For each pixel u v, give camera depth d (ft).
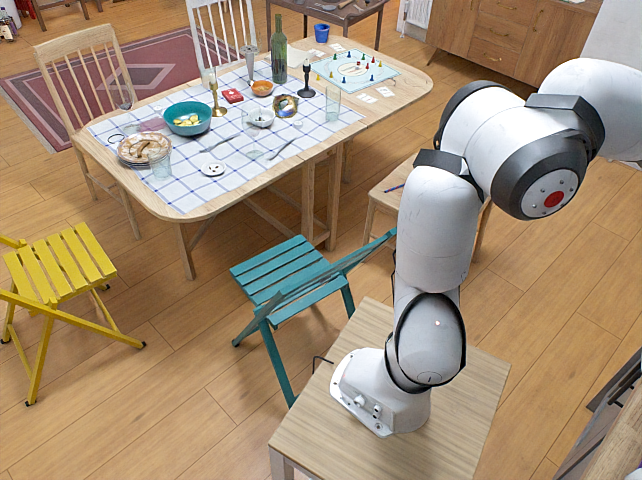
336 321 7.284
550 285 7.901
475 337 7.158
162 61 12.931
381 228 8.719
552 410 6.398
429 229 2.063
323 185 9.521
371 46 13.996
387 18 15.476
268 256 6.162
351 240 8.486
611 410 5.009
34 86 11.821
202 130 6.212
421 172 2.052
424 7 13.346
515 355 6.965
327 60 7.947
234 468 5.770
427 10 13.328
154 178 5.701
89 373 6.572
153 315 7.262
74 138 7.822
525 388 6.608
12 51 13.114
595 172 10.081
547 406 6.435
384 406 3.210
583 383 6.686
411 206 2.070
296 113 6.787
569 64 1.882
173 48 13.492
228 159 5.999
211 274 7.852
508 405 6.428
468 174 2.004
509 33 11.030
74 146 8.037
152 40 13.809
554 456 5.979
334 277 5.976
